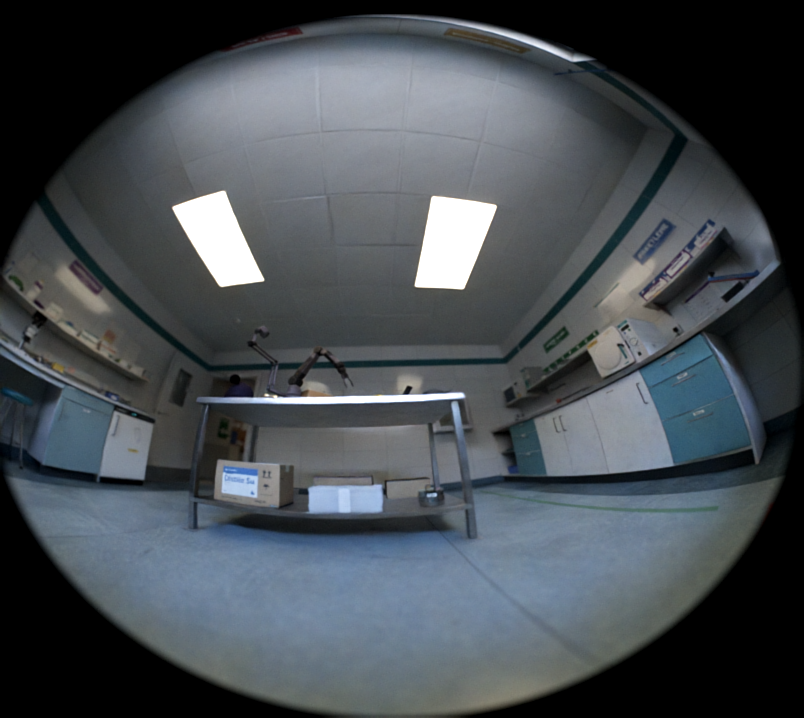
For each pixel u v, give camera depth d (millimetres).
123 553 259
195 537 636
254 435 1668
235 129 719
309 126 855
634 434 1012
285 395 1609
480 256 2172
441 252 2110
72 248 688
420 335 3639
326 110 752
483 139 992
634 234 1155
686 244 717
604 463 1221
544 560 476
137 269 1604
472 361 3824
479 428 3187
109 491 772
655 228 926
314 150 1055
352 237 1905
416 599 387
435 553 727
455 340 3837
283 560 618
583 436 1485
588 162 960
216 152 848
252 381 4789
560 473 1683
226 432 3690
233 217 1450
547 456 1909
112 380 1480
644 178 763
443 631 234
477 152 1109
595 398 1398
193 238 1520
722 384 457
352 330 3394
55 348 751
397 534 1038
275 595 358
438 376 3626
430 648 180
